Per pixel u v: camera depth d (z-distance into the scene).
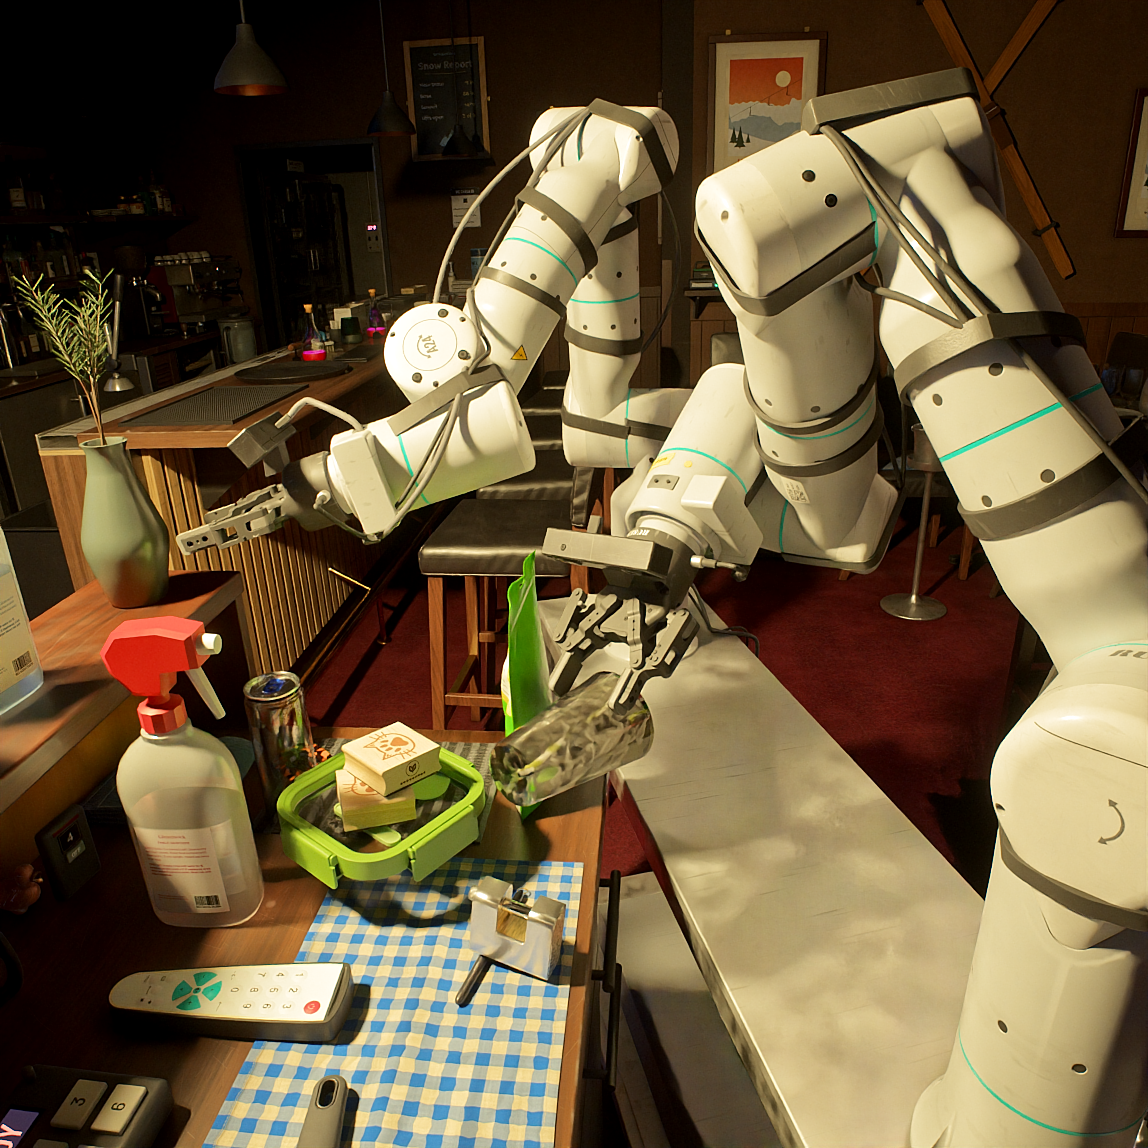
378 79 5.721
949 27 3.925
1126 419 0.527
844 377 0.673
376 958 0.727
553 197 1.000
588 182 1.004
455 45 5.597
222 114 5.884
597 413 1.270
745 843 0.984
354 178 8.948
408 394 0.892
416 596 3.774
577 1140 0.860
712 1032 1.414
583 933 0.750
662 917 1.658
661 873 0.986
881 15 3.994
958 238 0.521
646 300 6.110
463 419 0.849
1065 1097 0.524
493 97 5.704
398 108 3.771
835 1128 0.665
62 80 5.066
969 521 0.550
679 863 0.957
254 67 2.403
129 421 2.120
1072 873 0.466
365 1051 0.642
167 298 5.660
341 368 2.818
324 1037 0.646
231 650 1.035
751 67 4.118
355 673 3.137
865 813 1.025
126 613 0.904
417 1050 0.641
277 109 5.843
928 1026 0.748
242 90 2.572
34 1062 0.637
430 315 0.879
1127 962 0.476
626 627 0.782
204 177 6.052
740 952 0.836
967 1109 0.588
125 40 5.673
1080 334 0.515
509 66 5.625
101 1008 0.684
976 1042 0.572
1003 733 2.064
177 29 5.702
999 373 0.505
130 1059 0.640
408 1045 0.644
